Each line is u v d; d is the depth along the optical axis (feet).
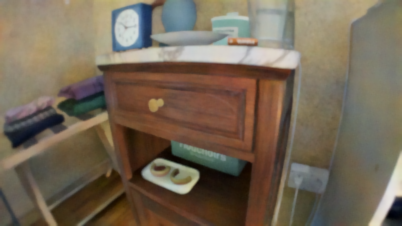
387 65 0.644
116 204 2.830
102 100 2.157
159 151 1.895
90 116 1.939
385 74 0.669
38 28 1.792
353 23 1.231
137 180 1.464
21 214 1.711
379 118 0.721
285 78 0.678
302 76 1.664
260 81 0.737
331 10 1.348
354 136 1.107
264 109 0.761
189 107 0.921
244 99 0.777
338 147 1.532
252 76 0.736
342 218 0.987
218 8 1.801
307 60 1.598
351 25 1.306
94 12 2.696
